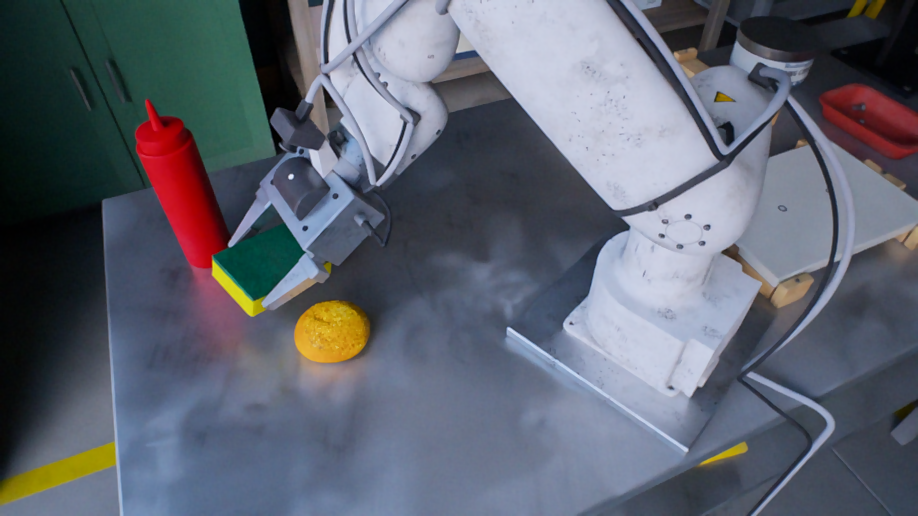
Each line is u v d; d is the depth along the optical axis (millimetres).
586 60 327
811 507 1236
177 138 588
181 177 608
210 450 546
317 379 598
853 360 612
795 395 576
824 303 509
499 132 891
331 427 562
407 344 628
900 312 656
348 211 561
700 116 329
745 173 364
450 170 829
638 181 359
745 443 1110
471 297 672
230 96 1742
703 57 1051
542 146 867
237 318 651
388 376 601
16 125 1548
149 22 1522
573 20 320
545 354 605
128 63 1565
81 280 1675
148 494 517
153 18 1519
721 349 567
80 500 1245
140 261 710
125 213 768
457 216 764
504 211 771
